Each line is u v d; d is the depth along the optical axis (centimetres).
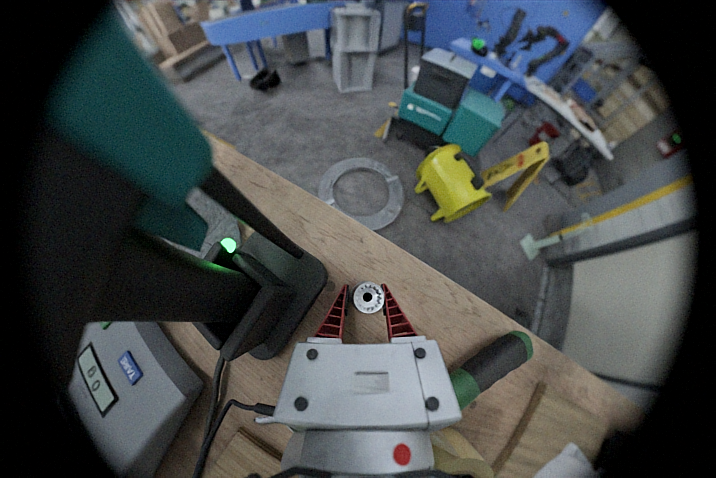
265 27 113.4
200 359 13.7
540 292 104.9
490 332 16.2
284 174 128.6
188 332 14.6
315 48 233.9
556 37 45.4
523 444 9.8
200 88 188.9
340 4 115.0
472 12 139.3
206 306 6.9
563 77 227.9
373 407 5.4
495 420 12.4
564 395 11.5
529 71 74.9
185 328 14.7
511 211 128.7
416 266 18.5
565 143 192.6
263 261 15.8
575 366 13.8
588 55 144.4
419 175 115.2
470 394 10.6
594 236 73.9
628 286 43.6
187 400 9.5
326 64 203.8
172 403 8.4
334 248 18.8
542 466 7.9
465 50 83.5
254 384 13.6
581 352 55.6
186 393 9.6
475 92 95.5
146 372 8.8
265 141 141.1
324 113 156.6
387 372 6.7
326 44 177.7
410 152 142.1
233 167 22.1
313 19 119.4
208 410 11.8
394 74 198.8
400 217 120.2
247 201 6.5
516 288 105.9
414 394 5.7
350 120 153.5
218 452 10.0
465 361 13.7
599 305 58.0
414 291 17.6
